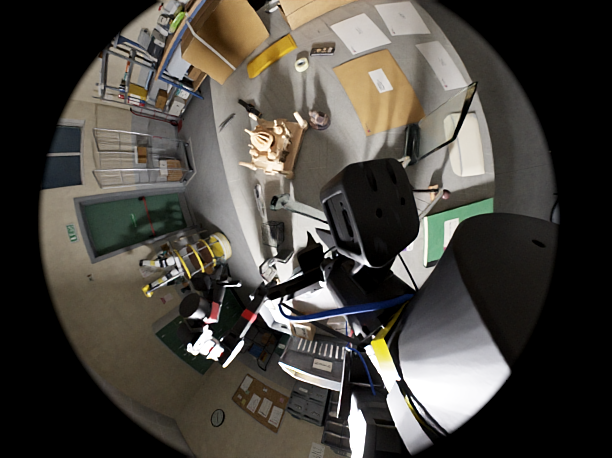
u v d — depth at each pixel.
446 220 0.246
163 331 0.987
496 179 0.397
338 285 0.081
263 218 0.543
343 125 0.318
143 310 1.015
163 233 1.804
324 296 0.541
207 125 1.503
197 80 1.083
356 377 0.111
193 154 1.843
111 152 0.771
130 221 1.228
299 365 0.480
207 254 1.668
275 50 0.272
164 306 1.359
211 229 2.174
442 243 0.265
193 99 1.492
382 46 0.163
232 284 0.314
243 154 0.490
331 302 0.537
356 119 0.296
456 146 0.190
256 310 0.439
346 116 0.304
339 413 0.069
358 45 0.187
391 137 0.274
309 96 0.320
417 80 0.173
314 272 0.103
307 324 0.555
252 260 1.879
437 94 0.163
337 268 0.089
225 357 0.253
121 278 0.868
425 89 0.174
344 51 0.214
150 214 1.595
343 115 0.306
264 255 0.612
